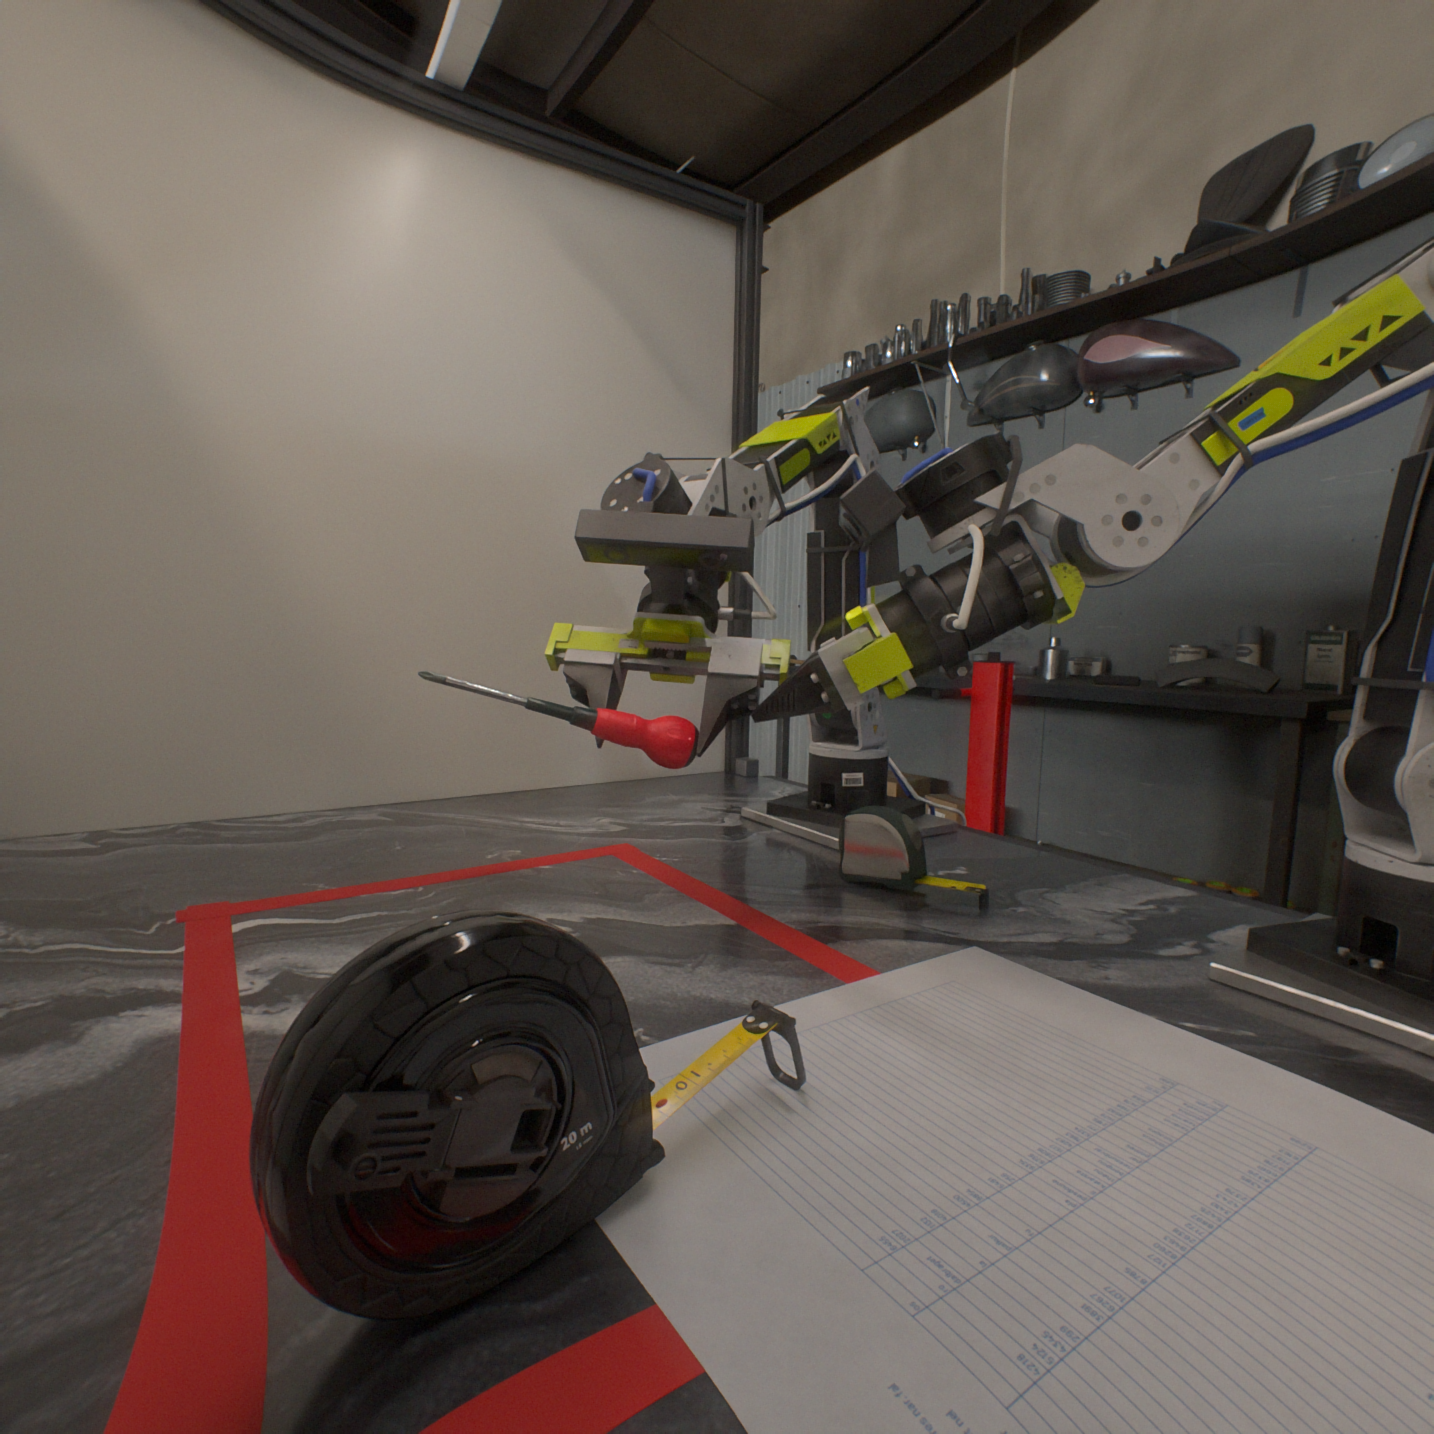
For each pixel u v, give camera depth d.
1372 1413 0.252
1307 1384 0.253
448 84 0.938
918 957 0.565
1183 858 2.739
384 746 1.009
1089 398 2.839
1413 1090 0.409
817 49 3.524
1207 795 2.665
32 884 0.675
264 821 0.917
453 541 1.030
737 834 0.895
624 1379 0.237
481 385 1.029
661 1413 0.228
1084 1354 0.250
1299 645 2.418
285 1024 0.450
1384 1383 0.260
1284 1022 0.473
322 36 0.873
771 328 4.686
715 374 1.219
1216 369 2.538
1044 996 0.506
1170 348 2.558
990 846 0.872
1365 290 0.491
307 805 0.968
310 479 0.932
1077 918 0.652
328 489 0.944
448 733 1.051
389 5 3.557
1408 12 2.442
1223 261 2.338
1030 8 3.049
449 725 1.051
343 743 0.983
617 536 0.550
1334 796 1.883
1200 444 0.459
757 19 3.400
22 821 0.816
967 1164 0.342
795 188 4.477
